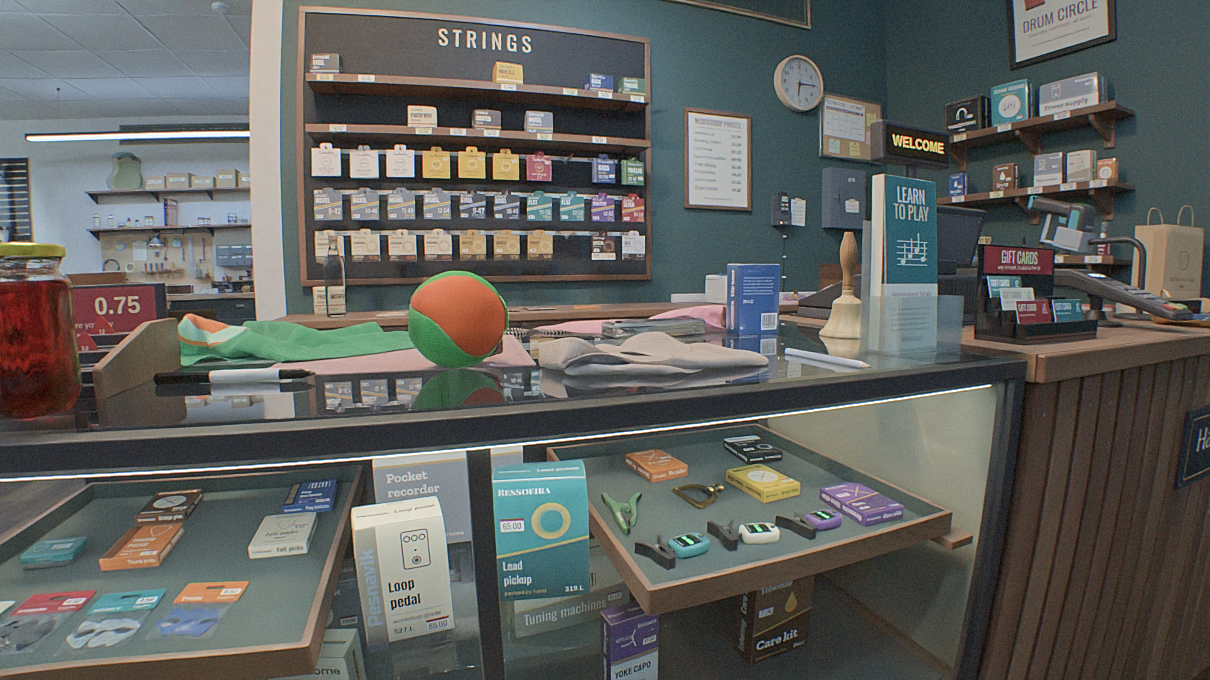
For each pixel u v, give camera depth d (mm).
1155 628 851
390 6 2078
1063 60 1966
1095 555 712
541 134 2171
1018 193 2089
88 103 4368
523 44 2253
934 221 626
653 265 2583
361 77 1925
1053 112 1916
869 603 852
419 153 2166
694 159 2581
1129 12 1693
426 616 482
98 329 467
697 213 2628
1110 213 1852
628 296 2559
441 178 2211
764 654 734
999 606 640
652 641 694
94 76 3792
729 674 713
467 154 2118
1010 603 641
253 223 2012
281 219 2045
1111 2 1732
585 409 417
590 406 419
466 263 2284
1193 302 1089
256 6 1910
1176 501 807
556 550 545
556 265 2411
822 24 2753
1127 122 1760
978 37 2338
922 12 2629
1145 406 715
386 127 1978
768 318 817
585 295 2491
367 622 459
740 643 750
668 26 2475
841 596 892
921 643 743
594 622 843
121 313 506
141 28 3140
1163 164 1657
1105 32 1780
